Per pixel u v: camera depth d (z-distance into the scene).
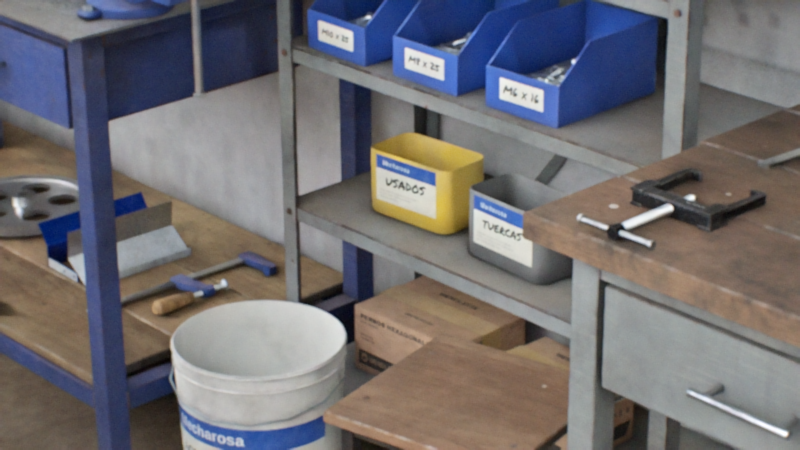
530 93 3.025
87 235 3.411
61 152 4.605
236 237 4.137
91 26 3.241
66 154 4.593
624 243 2.406
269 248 4.083
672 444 3.000
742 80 3.157
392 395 2.956
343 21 3.296
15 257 4.049
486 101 3.101
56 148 4.630
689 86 2.767
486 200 3.234
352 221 3.446
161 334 3.715
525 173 3.593
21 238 4.140
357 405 2.927
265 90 4.107
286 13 3.381
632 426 3.456
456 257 3.300
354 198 3.543
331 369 3.279
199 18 3.207
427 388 2.976
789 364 2.306
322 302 3.887
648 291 2.447
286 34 3.397
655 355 2.466
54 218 4.011
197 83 3.248
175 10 3.321
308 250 4.151
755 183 2.584
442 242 3.358
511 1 3.333
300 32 3.662
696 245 2.399
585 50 3.002
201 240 4.123
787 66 3.082
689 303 2.332
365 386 2.983
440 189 3.351
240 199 4.284
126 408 3.555
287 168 3.502
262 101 4.126
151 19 3.278
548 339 3.506
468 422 2.877
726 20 3.147
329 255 4.102
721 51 3.172
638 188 2.505
